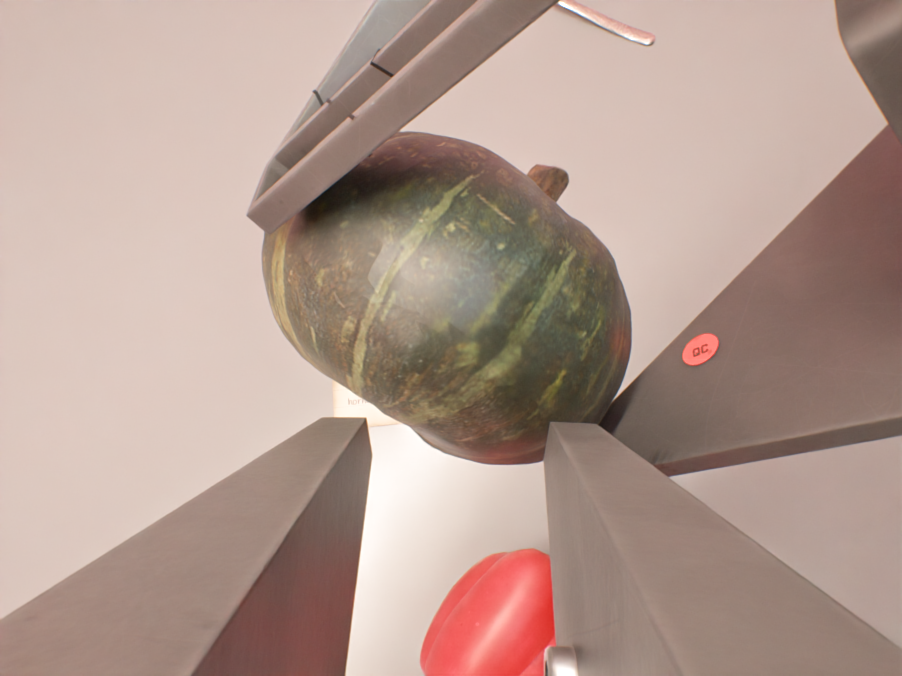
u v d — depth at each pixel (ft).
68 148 1.632
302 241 0.349
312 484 0.225
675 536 0.186
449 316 0.321
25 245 1.540
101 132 1.649
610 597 0.182
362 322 0.334
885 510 1.351
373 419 1.403
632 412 0.439
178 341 1.463
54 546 1.313
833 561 1.316
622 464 0.254
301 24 1.773
